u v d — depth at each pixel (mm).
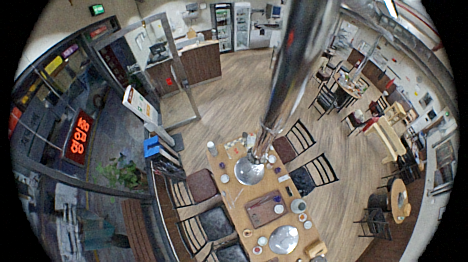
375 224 899
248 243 934
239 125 2525
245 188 1246
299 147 2242
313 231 931
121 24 1222
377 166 1832
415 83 1507
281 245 888
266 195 1186
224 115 2662
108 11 770
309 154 2156
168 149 1766
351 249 1035
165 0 2151
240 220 1069
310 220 1005
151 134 1927
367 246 935
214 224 1248
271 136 512
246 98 2920
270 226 1020
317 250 734
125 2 1212
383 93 3288
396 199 814
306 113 2679
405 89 2115
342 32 5251
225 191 1233
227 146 1506
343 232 1281
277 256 831
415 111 1817
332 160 2055
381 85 3354
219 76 3260
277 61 258
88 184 473
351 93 2099
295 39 183
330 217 1493
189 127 2519
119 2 994
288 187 1194
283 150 1745
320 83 3338
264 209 1118
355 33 5482
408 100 2069
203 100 2913
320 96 2377
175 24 2949
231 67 3663
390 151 1563
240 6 2796
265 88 3113
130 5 1467
